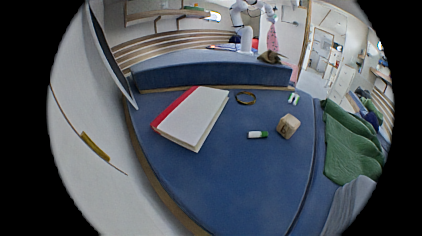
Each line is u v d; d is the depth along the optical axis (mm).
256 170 170
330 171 122
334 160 137
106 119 169
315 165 156
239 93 368
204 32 1132
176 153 197
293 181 139
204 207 118
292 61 999
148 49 737
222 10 1106
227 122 270
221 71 366
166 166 171
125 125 347
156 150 197
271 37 710
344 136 181
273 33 678
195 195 134
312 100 373
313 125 250
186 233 104
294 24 679
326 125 224
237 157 194
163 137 226
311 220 60
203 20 1008
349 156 122
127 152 208
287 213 92
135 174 166
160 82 376
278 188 135
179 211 160
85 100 84
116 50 488
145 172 228
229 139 229
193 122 230
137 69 366
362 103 387
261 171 167
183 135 201
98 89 165
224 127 257
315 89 1765
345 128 197
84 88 84
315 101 366
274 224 82
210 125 253
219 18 1167
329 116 247
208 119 238
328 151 162
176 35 883
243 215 105
